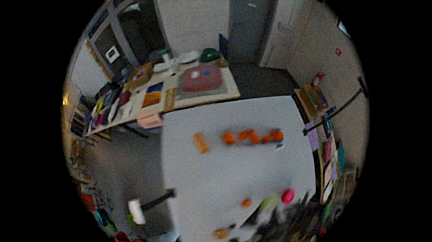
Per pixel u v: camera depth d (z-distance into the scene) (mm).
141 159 1159
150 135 1355
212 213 334
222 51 1317
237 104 620
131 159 1132
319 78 943
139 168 1083
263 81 1870
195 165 459
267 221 267
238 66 2091
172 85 826
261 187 388
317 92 682
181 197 373
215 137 527
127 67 1148
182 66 944
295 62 1655
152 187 972
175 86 817
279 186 373
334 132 707
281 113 588
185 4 657
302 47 1162
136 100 775
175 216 308
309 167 380
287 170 410
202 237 240
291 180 373
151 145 1280
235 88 787
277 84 1855
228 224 293
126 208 598
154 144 1290
